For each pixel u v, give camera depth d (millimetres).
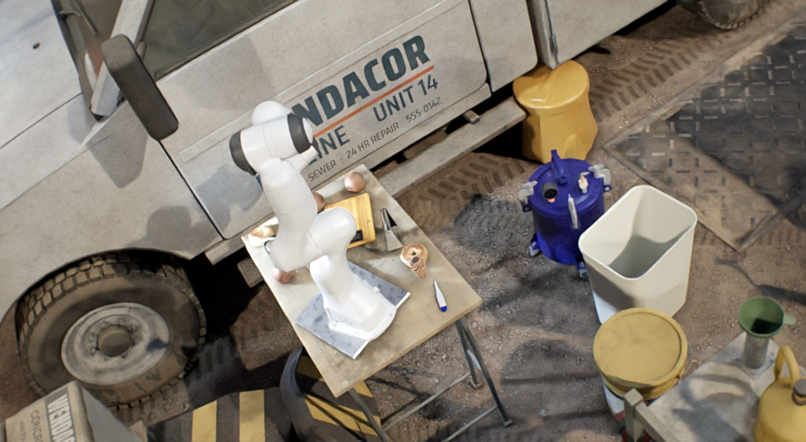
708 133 3530
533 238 3315
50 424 2682
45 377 3012
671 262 2653
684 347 2455
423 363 3148
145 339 3240
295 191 1946
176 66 2576
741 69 3757
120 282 2950
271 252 2117
